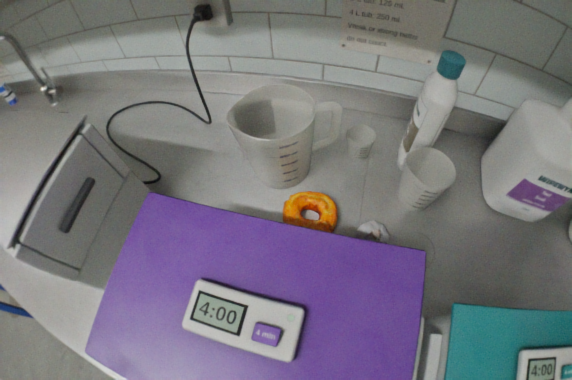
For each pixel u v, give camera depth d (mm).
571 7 215
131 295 237
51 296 347
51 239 236
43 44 501
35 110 635
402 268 249
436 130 355
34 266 212
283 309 222
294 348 207
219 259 258
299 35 426
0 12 369
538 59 317
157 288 242
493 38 324
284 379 201
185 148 504
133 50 511
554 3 227
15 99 681
